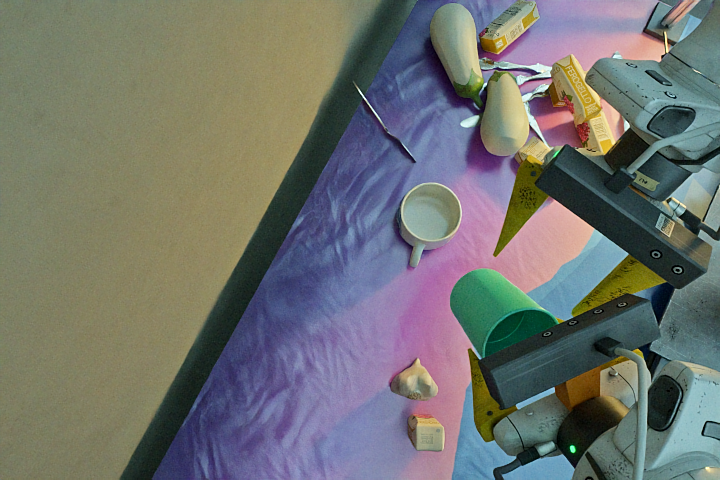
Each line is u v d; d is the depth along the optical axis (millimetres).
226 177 709
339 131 1239
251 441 872
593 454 356
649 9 996
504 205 935
